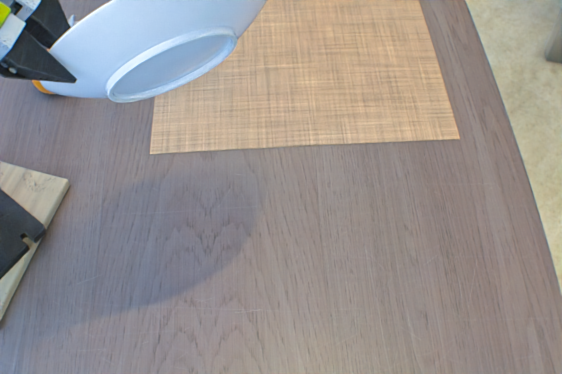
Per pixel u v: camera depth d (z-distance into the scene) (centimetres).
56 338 63.1
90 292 66.2
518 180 73.9
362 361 61.7
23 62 45.3
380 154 76.3
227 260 68.4
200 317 64.6
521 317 63.9
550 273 66.7
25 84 83.9
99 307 65.2
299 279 67.0
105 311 64.9
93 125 79.4
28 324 63.9
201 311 65.0
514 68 191.1
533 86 186.7
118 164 75.8
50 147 77.5
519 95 184.5
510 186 73.4
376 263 68.0
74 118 80.1
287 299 65.7
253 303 65.5
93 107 81.1
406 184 73.8
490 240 69.3
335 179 74.3
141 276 67.3
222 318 64.6
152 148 76.9
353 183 73.9
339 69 84.1
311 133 78.0
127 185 74.1
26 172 73.8
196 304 65.5
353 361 61.8
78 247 69.3
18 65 45.0
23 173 73.7
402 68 84.2
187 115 79.8
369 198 72.7
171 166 75.6
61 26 48.0
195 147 76.9
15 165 74.6
